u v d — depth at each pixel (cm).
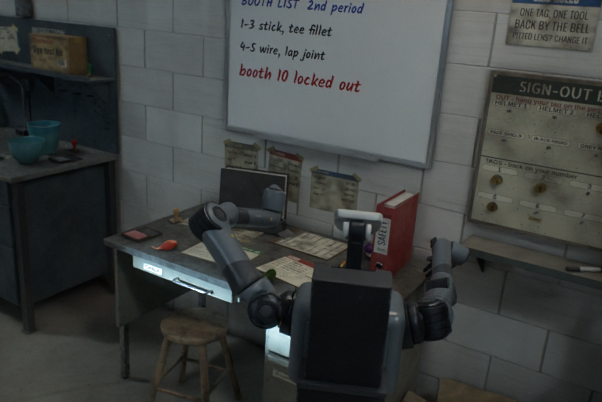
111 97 350.8
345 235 154.9
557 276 224.9
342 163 283.4
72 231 351.8
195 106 322.3
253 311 162.8
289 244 280.1
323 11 269.0
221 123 315.8
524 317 254.7
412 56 252.5
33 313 335.9
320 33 272.3
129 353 323.6
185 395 266.8
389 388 159.3
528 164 236.3
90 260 368.1
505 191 243.4
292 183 300.7
